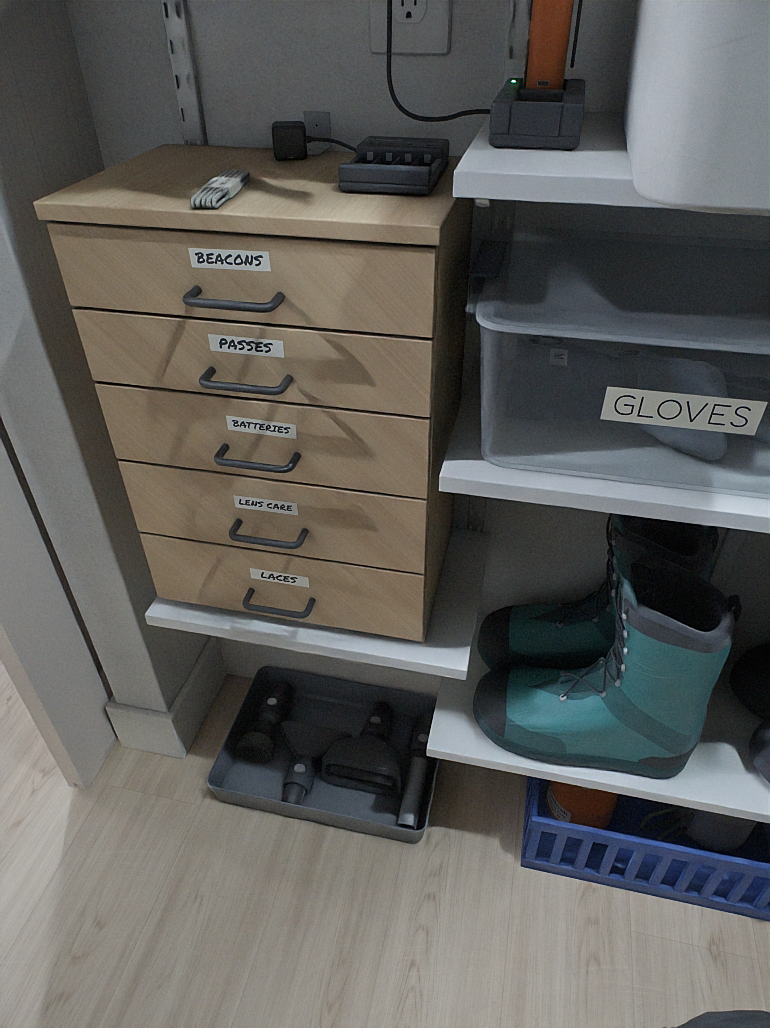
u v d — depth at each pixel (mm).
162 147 791
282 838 1169
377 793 1220
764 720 1005
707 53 373
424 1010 977
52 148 767
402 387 655
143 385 721
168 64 771
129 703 1233
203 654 1325
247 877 1120
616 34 667
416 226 558
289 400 692
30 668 1032
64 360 833
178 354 688
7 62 690
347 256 590
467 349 898
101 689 1228
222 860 1141
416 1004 983
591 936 1049
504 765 957
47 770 1270
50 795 1232
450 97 730
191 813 1204
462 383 929
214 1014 975
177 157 751
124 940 1050
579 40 677
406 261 581
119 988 1001
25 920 1072
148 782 1250
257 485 770
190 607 940
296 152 728
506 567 1110
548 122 546
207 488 790
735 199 411
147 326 676
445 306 662
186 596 916
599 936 1049
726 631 771
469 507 1038
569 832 1034
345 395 674
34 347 799
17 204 728
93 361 716
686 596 849
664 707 845
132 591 1055
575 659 1015
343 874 1123
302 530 791
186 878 1120
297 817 1186
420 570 794
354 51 724
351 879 1117
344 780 1226
